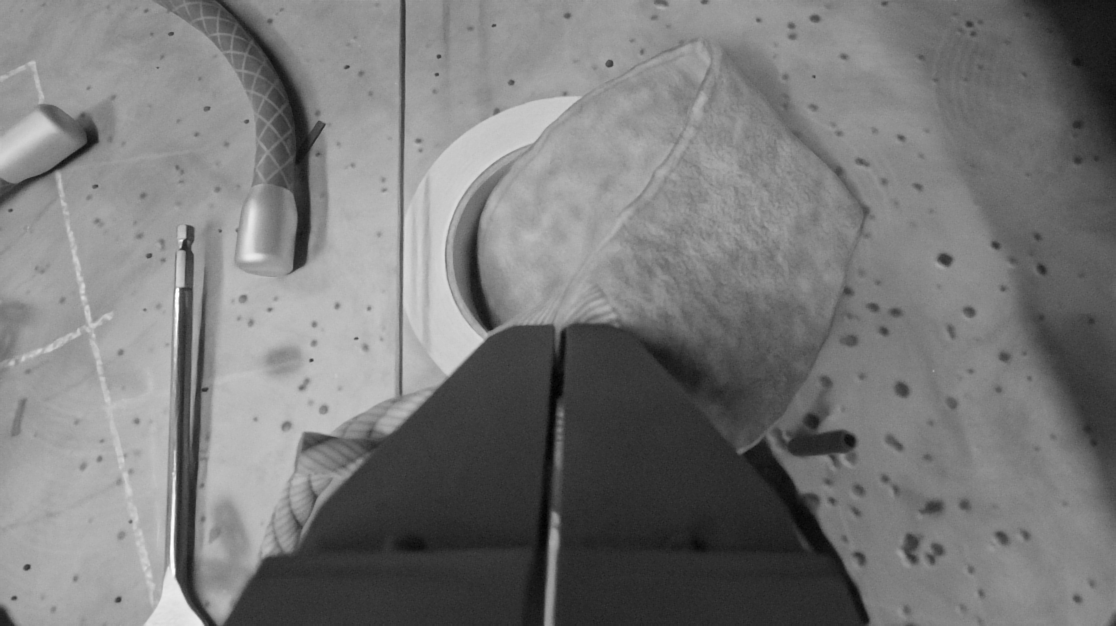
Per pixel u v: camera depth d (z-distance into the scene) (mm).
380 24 262
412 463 99
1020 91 223
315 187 245
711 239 175
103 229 251
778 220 188
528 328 139
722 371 170
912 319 206
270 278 237
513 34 253
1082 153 214
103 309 241
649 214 171
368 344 225
